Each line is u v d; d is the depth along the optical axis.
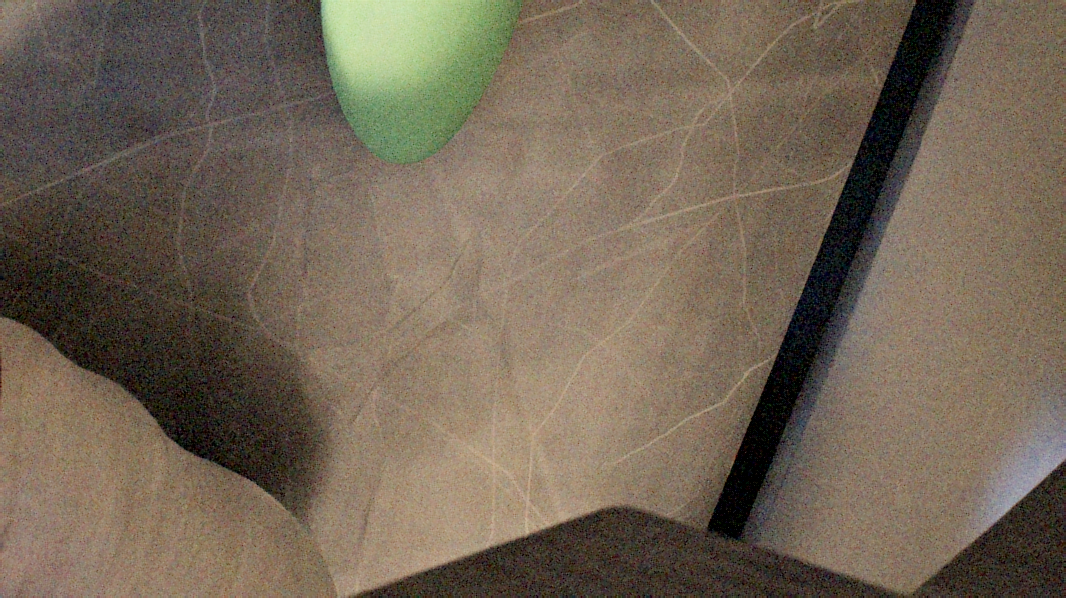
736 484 0.220
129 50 0.169
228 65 0.171
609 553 0.057
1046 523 0.079
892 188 0.204
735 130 0.177
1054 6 0.176
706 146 0.177
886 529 0.180
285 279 0.177
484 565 0.056
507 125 0.175
